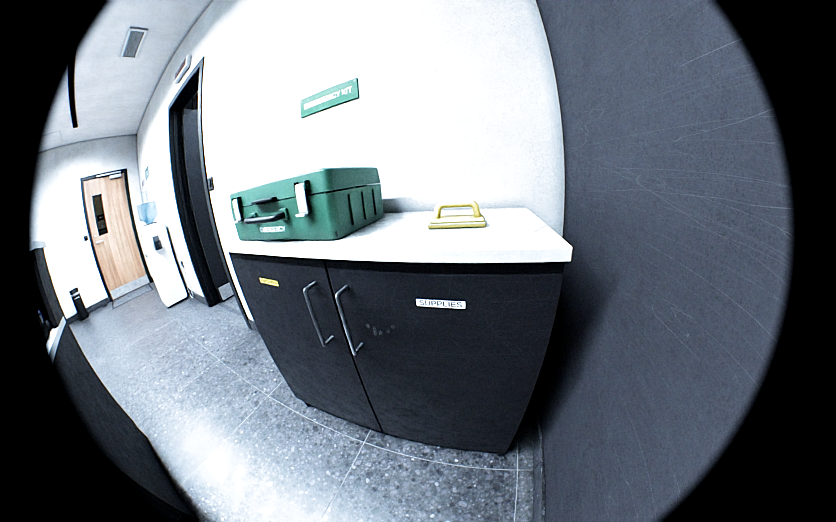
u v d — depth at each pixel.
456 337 0.388
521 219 0.465
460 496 0.398
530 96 0.513
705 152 0.094
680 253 0.147
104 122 0.971
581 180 0.438
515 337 0.352
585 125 0.373
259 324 0.629
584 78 0.322
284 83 0.729
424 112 0.619
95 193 1.215
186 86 0.987
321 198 0.429
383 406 0.542
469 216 0.467
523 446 0.532
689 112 0.102
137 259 2.037
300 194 0.428
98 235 1.307
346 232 0.477
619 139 0.260
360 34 0.590
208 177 1.076
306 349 0.565
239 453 0.475
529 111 0.528
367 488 0.444
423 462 0.544
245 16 0.683
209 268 1.671
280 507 0.309
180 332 1.203
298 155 0.799
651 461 0.079
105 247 1.436
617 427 0.183
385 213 0.744
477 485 0.428
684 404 0.081
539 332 0.335
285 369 0.675
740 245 0.058
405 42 0.564
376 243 0.403
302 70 0.690
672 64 0.099
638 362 0.194
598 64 0.255
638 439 0.126
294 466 0.491
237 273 0.583
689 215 0.131
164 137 1.283
